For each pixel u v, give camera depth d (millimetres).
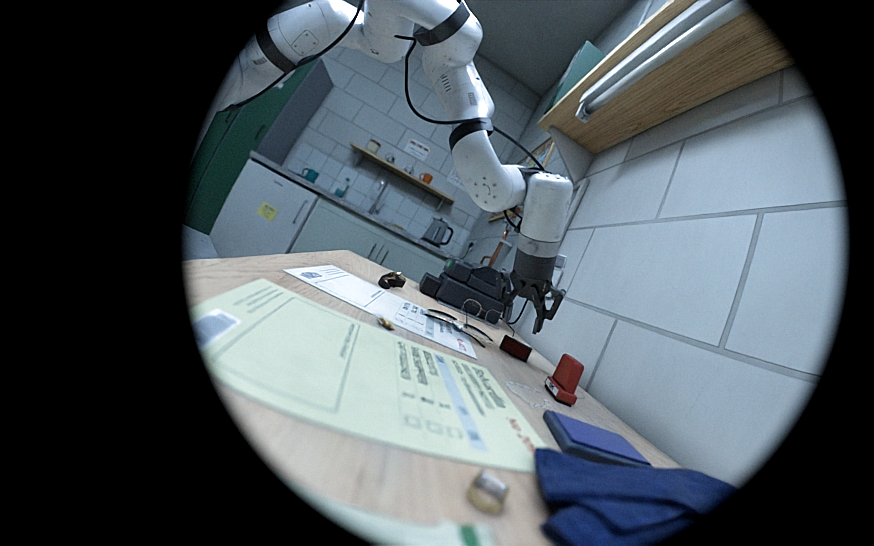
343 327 288
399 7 382
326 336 247
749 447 276
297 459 108
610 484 169
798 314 302
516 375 441
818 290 290
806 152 370
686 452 339
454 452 176
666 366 435
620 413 464
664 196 633
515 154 2804
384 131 2594
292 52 384
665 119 759
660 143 741
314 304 305
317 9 376
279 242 1782
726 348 366
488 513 135
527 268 497
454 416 224
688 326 436
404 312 487
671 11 487
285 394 145
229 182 1793
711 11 417
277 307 245
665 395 411
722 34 474
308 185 1856
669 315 478
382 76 2583
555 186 447
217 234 1639
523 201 506
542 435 266
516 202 480
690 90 634
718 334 386
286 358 179
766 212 400
